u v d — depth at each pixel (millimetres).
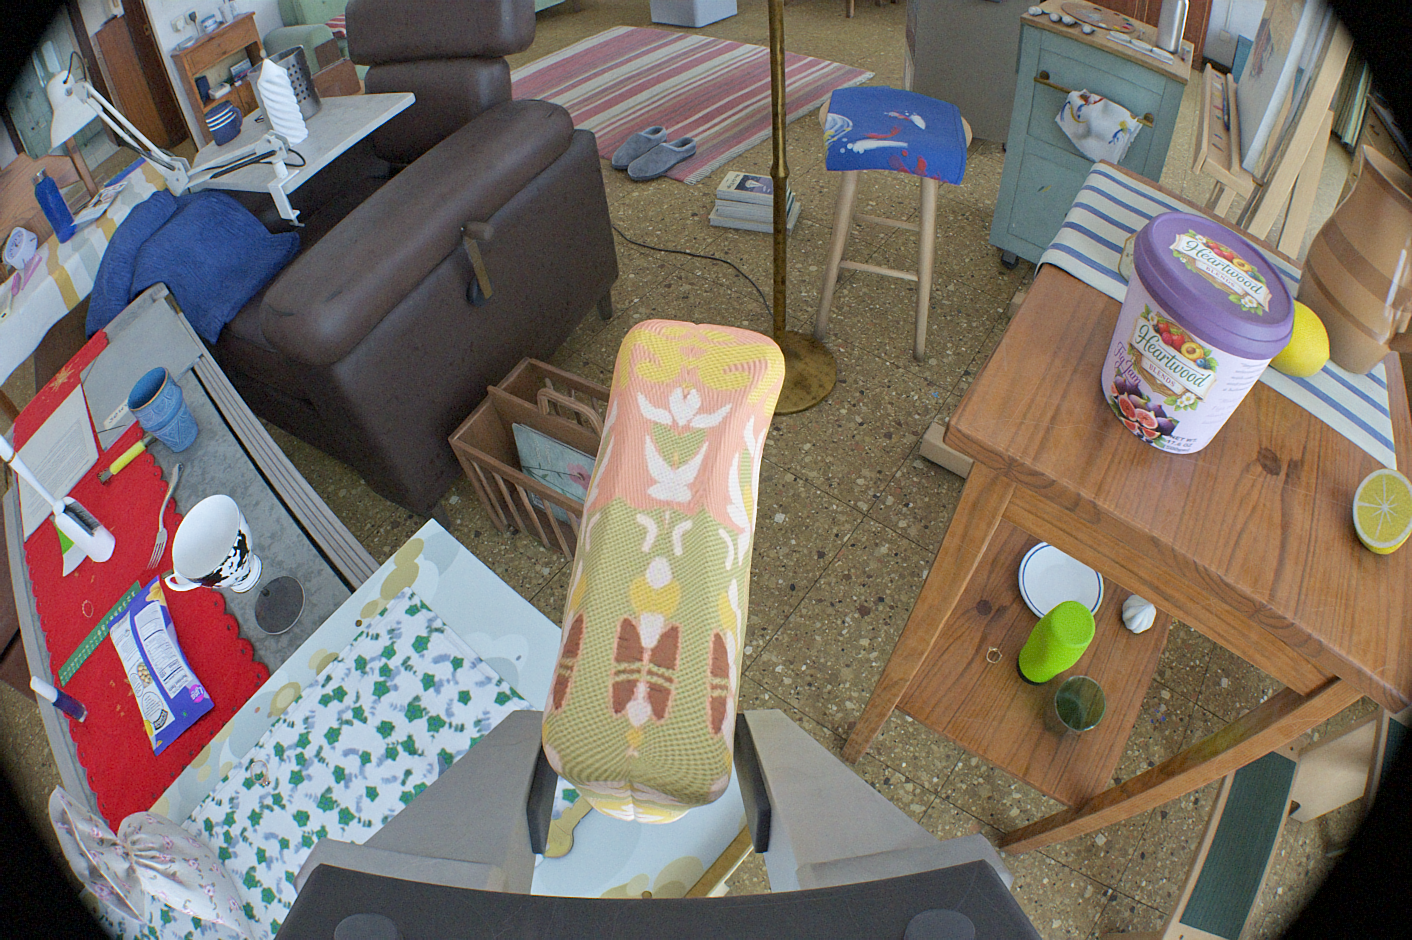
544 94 2801
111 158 4052
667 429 123
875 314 1697
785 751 108
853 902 50
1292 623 272
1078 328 425
